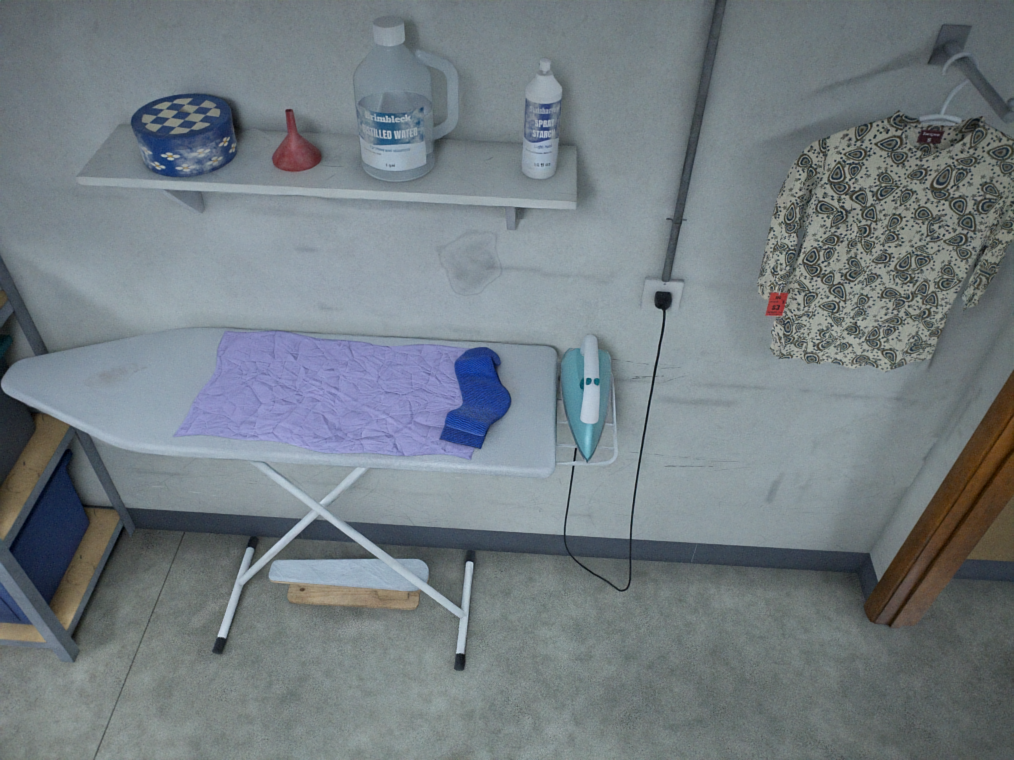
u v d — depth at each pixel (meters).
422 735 2.143
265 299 1.899
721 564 2.539
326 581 2.338
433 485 2.352
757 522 2.389
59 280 1.893
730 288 1.802
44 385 1.776
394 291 1.861
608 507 2.378
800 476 2.234
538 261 1.780
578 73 1.482
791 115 1.515
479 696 2.222
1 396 1.998
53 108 1.587
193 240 1.792
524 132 1.441
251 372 1.821
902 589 2.272
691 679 2.272
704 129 1.544
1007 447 1.846
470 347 1.899
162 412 1.729
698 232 1.705
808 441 2.134
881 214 1.567
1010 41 1.397
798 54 1.435
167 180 1.456
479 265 1.797
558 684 2.252
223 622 2.333
